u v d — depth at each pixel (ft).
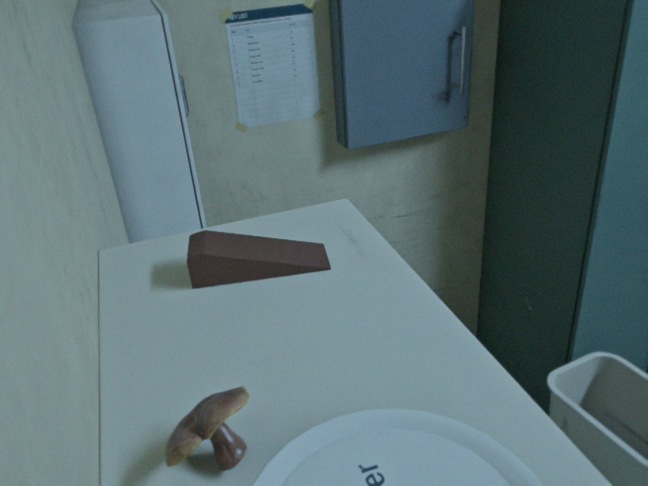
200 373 1.347
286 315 1.517
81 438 1.040
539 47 4.836
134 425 1.221
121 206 3.380
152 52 3.070
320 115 5.137
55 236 1.223
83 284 1.447
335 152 5.347
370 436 0.801
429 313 1.483
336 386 1.280
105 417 1.247
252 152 5.093
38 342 0.893
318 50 4.884
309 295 1.589
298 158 5.257
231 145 5.005
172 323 1.521
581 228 4.822
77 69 2.647
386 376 1.296
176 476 1.102
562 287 5.227
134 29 2.995
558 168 4.934
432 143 5.634
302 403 1.243
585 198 4.701
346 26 4.593
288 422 1.199
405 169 5.666
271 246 1.723
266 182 5.260
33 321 0.892
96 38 2.958
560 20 4.540
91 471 1.061
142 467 1.126
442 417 0.816
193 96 4.724
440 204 5.983
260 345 1.419
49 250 1.130
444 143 5.677
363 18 4.608
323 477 0.748
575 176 4.757
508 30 5.174
